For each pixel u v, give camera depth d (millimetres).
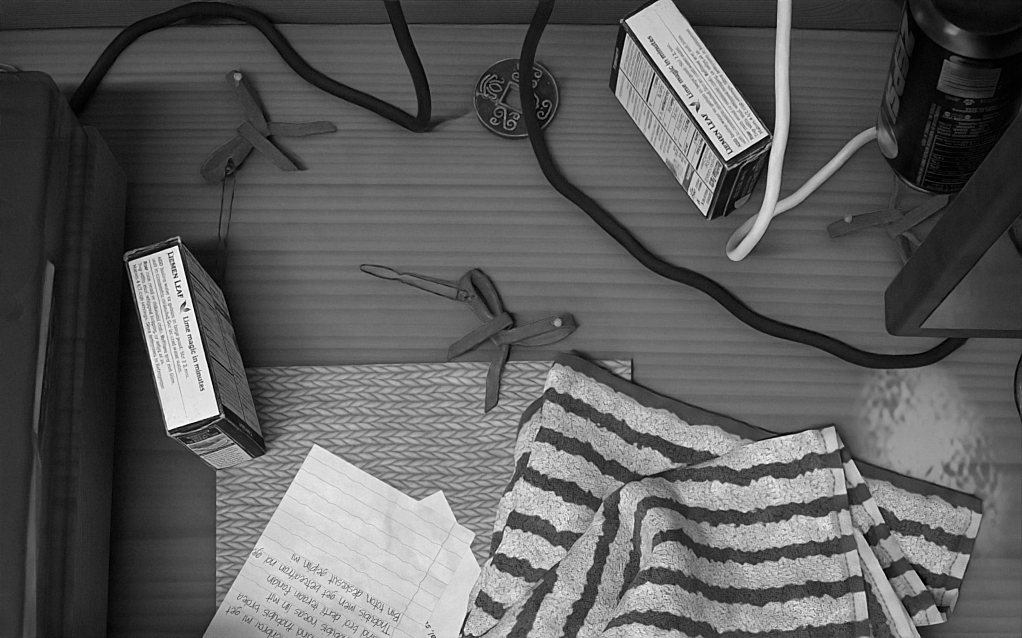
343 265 799
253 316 795
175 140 808
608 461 769
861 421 787
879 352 792
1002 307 690
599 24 864
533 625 725
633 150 806
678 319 794
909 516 774
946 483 783
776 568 758
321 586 772
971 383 790
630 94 785
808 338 783
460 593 772
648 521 740
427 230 801
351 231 801
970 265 638
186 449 787
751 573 756
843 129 807
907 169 770
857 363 784
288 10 836
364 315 795
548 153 797
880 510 775
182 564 779
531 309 795
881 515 775
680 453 781
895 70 731
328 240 800
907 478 779
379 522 776
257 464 781
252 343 794
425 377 787
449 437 783
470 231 801
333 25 816
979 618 774
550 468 754
